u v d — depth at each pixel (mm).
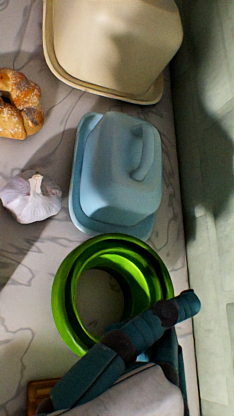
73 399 158
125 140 368
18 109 381
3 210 355
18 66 428
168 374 174
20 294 332
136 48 409
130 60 426
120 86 468
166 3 413
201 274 409
